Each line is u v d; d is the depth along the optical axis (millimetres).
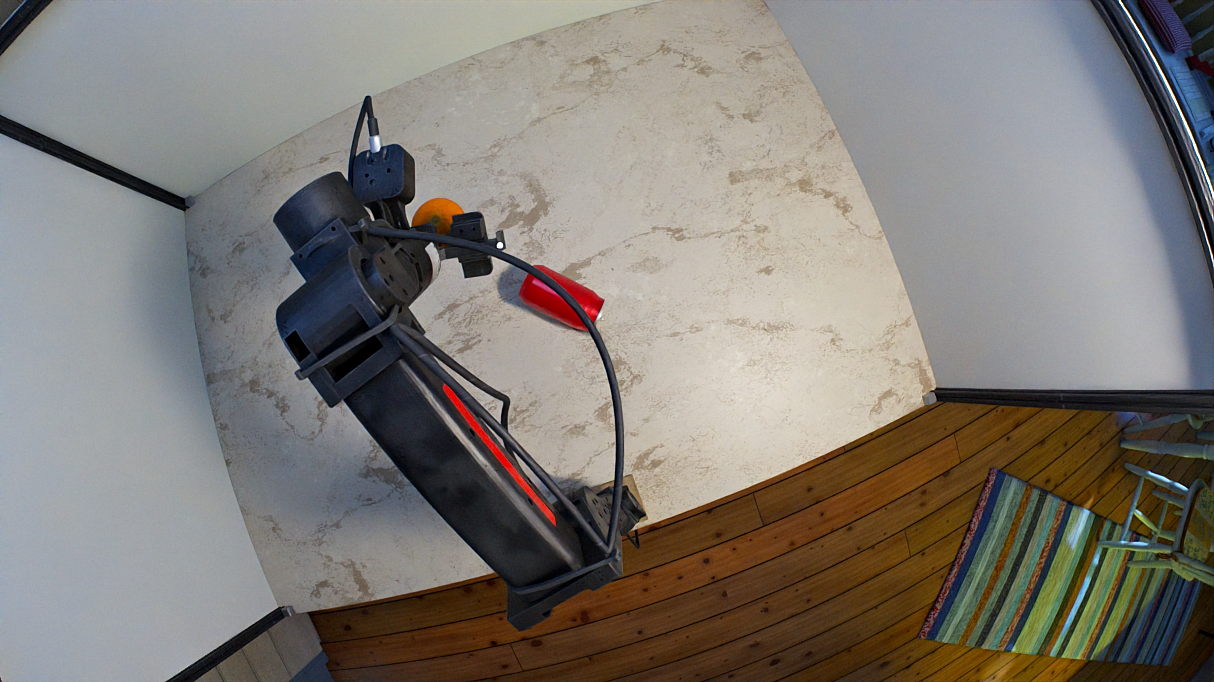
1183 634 1386
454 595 1453
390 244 352
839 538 1481
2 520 253
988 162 491
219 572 611
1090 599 1432
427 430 261
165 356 658
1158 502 1478
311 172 794
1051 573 1451
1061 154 372
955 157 548
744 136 804
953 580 1456
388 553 734
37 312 381
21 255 358
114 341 537
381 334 241
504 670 1428
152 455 561
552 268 780
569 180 793
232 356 761
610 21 825
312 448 748
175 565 521
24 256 364
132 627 384
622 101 808
